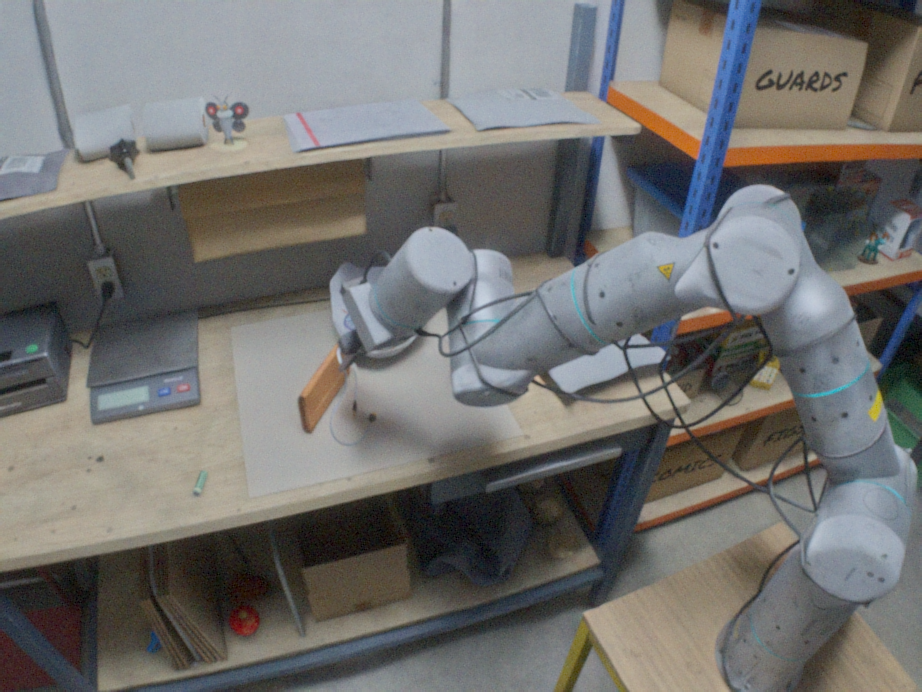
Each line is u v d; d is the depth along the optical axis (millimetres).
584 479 2138
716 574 1079
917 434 2260
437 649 1747
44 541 944
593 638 1003
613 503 1845
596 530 1976
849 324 652
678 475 2019
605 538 1972
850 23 1375
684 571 1084
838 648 954
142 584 1244
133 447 1125
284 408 1226
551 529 1834
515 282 1607
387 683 1658
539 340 768
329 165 1193
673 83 1409
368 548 1750
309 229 1256
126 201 1255
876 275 1655
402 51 1273
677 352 1847
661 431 1353
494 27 1304
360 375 1311
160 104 1037
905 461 741
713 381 1857
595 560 1754
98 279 1287
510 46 1344
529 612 1851
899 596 1866
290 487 1078
